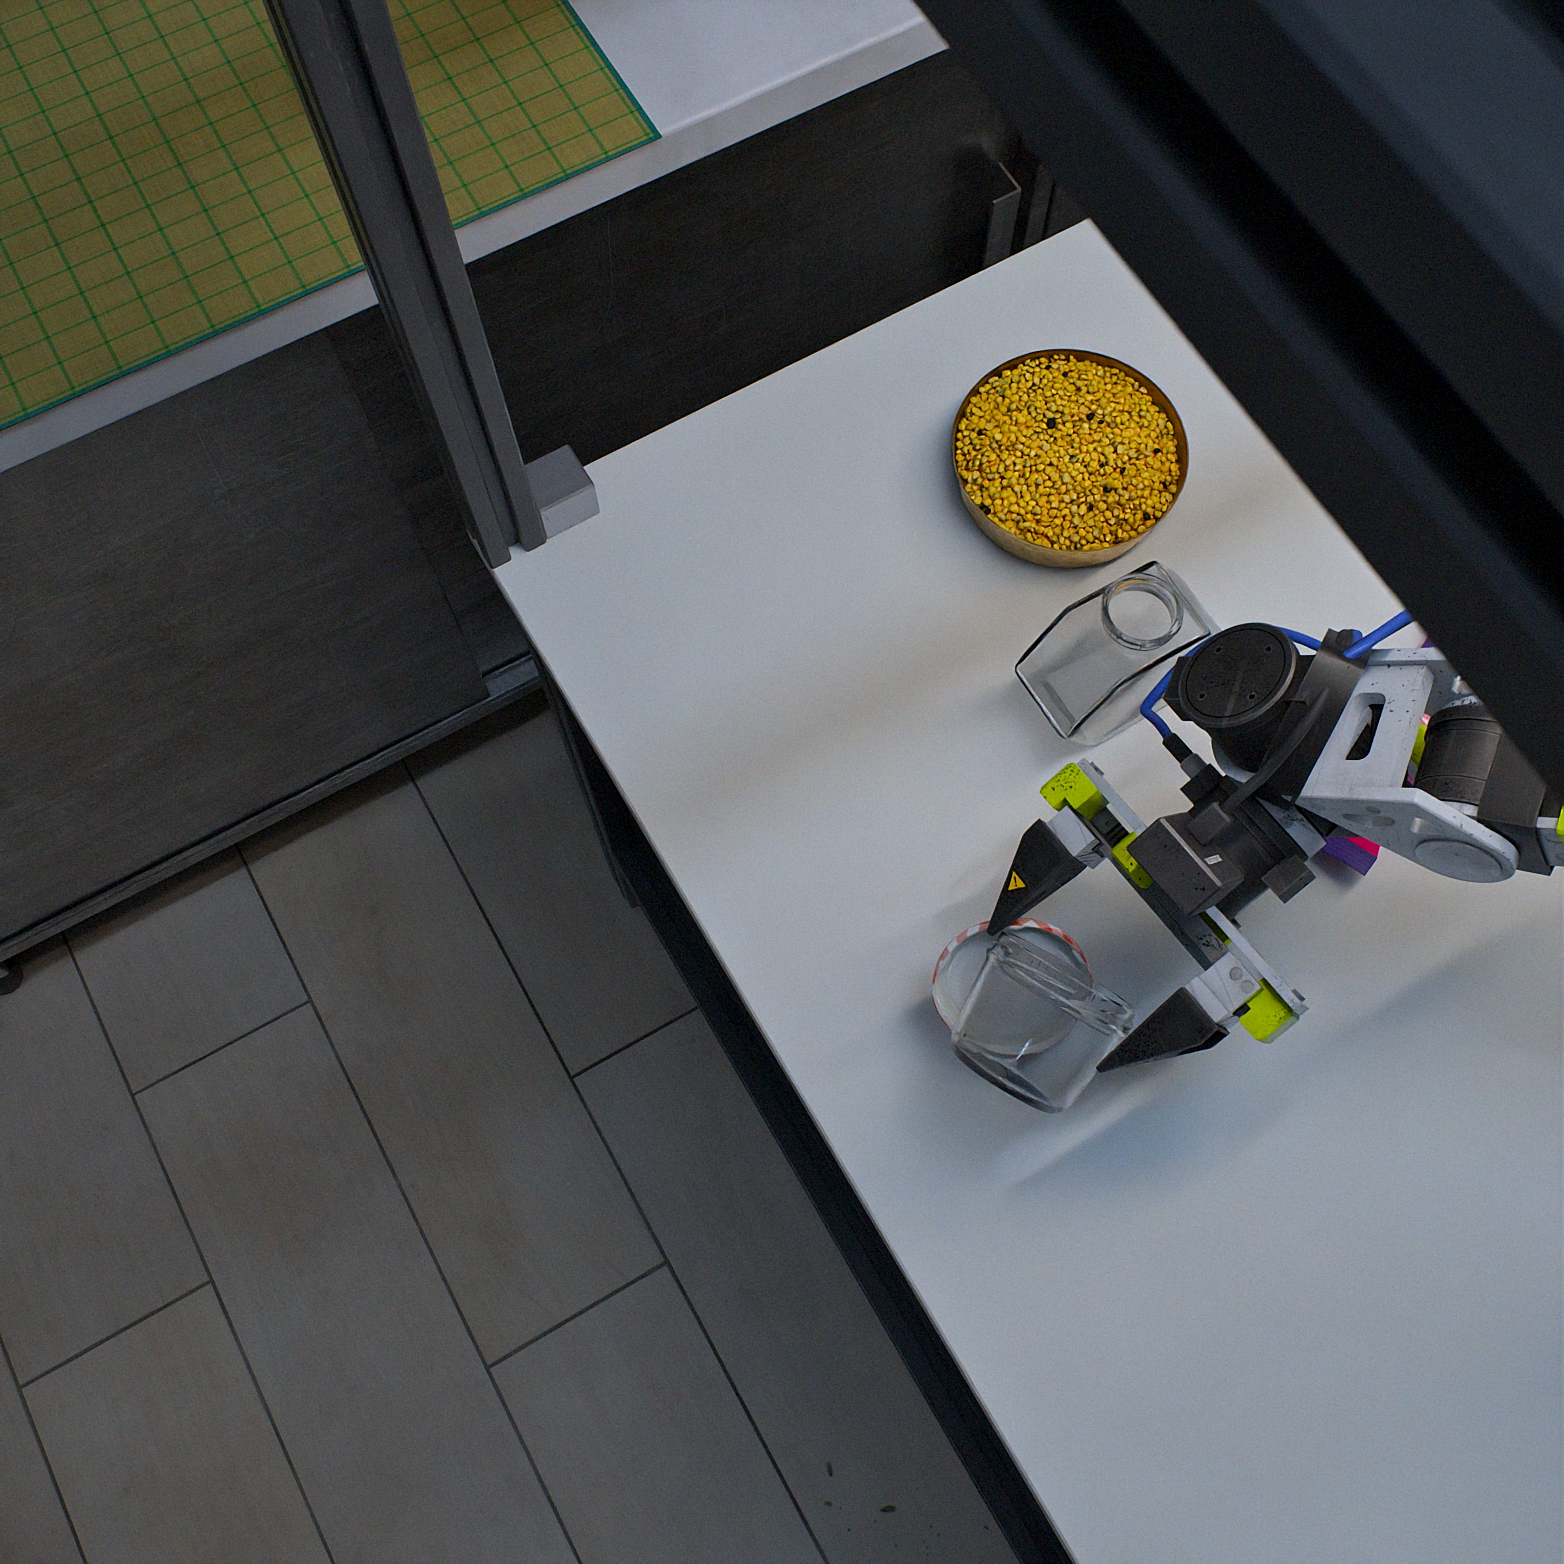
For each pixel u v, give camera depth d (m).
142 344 0.967
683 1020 1.710
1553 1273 0.884
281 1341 1.592
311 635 1.385
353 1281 1.613
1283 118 0.126
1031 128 0.161
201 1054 1.694
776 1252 1.626
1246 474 1.066
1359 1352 0.868
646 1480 1.549
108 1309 1.601
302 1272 1.615
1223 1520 0.838
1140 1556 0.832
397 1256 1.622
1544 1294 0.880
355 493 1.249
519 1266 1.619
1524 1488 0.844
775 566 1.038
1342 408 0.138
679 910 1.534
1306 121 0.124
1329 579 1.038
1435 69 0.118
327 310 1.006
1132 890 0.961
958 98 1.266
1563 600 0.130
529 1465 1.553
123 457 1.083
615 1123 1.671
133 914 1.748
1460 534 0.133
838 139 1.231
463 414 0.898
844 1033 0.929
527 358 1.259
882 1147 0.906
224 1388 1.576
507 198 1.008
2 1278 1.611
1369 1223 0.893
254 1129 1.666
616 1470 1.552
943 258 1.449
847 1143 0.906
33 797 1.372
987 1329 0.871
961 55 0.167
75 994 1.716
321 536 1.273
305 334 1.014
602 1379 1.581
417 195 0.730
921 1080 0.919
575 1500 1.542
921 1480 1.550
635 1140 1.665
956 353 1.099
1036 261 1.127
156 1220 1.633
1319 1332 0.872
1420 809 0.696
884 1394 1.578
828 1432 1.565
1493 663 0.137
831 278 1.383
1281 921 0.955
